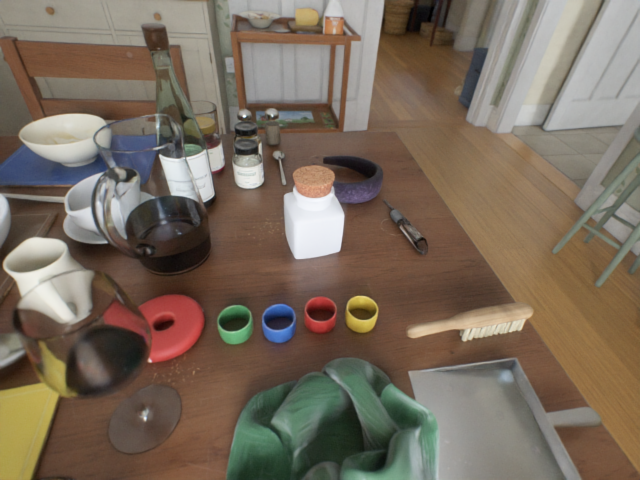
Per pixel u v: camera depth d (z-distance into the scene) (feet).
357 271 1.915
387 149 3.013
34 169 2.404
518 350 1.612
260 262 1.919
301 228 1.804
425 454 1.174
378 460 1.121
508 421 1.369
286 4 6.804
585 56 8.497
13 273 1.341
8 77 5.936
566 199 7.195
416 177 2.696
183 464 1.197
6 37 2.634
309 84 7.929
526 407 1.415
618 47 8.597
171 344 1.449
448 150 8.516
